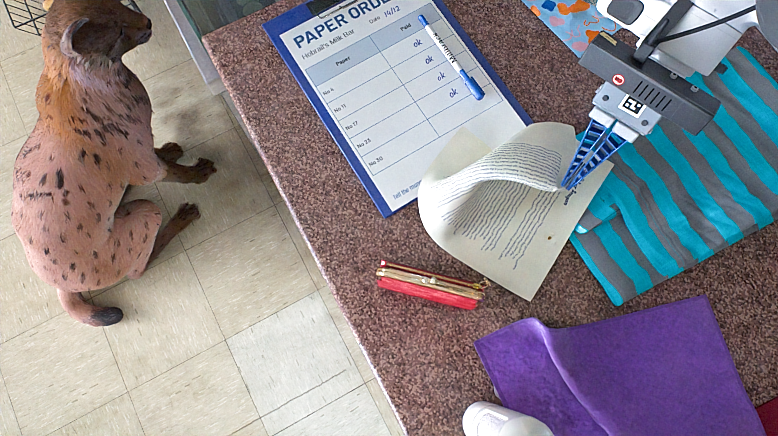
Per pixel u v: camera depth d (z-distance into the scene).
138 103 1.262
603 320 0.653
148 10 1.911
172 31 1.887
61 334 1.603
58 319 1.615
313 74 0.744
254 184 1.729
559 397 0.628
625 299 0.653
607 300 0.662
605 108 0.573
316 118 0.731
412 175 0.703
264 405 1.545
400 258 0.678
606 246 0.676
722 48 0.517
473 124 0.722
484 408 0.555
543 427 0.431
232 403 1.547
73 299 1.577
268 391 1.555
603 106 0.573
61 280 1.436
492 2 0.781
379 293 0.666
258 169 1.743
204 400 1.549
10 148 1.768
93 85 1.131
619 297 0.650
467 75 0.733
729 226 0.669
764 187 0.688
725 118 0.719
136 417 1.538
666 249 0.669
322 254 0.680
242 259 1.662
